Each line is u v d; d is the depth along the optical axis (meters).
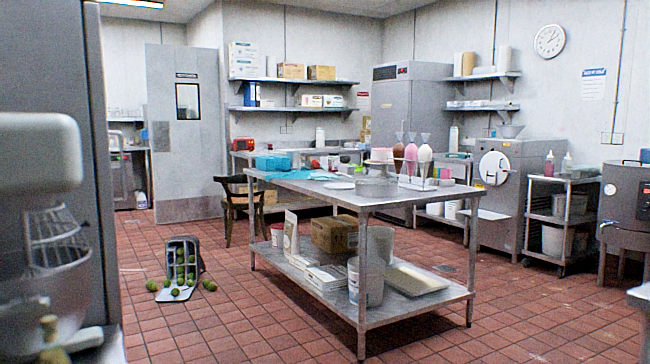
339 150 5.516
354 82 5.875
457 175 4.417
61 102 1.489
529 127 4.420
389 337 2.635
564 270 3.569
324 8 5.722
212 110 5.453
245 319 2.865
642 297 1.078
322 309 3.013
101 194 1.592
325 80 5.644
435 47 5.462
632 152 3.621
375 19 6.270
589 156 3.926
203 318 2.878
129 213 5.943
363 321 2.292
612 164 3.199
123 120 6.211
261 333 2.681
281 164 3.498
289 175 3.213
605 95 3.769
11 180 1.060
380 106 5.315
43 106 1.465
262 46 5.461
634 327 2.767
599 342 2.583
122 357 1.411
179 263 3.447
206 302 3.124
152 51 5.013
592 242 3.961
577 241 3.810
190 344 2.553
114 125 6.402
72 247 1.361
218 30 5.330
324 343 2.565
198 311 2.981
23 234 1.197
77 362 1.383
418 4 5.512
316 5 5.568
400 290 2.737
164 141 5.208
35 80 1.444
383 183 2.513
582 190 4.004
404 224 5.174
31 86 1.441
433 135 5.140
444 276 3.634
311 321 2.838
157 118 5.135
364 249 2.232
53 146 1.095
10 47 1.399
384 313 2.428
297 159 3.681
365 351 2.479
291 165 3.677
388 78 5.139
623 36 3.613
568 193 3.445
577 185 4.040
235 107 5.090
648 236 3.069
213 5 5.428
